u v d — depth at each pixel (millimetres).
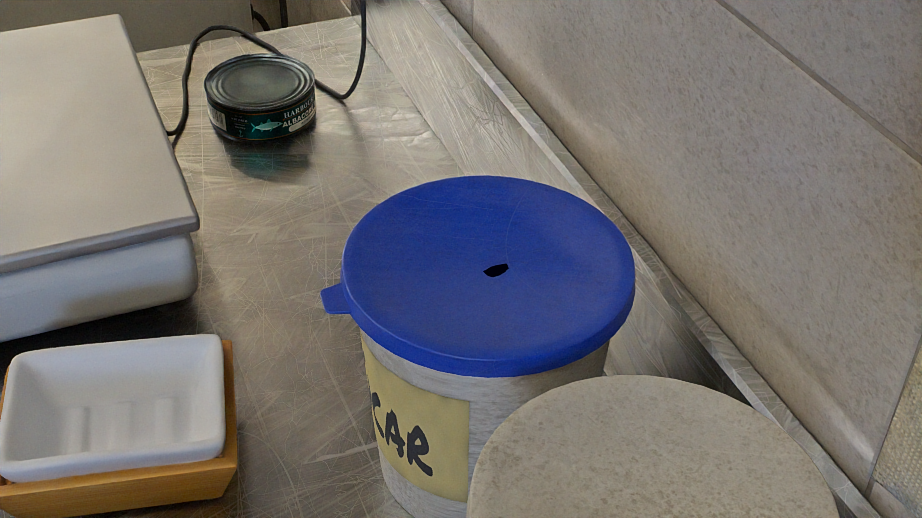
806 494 451
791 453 466
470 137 831
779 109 508
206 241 797
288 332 727
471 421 542
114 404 644
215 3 1099
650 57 603
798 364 540
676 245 623
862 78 453
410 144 894
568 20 684
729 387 565
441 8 854
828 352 515
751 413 482
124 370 646
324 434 661
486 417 539
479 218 586
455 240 572
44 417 630
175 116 920
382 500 624
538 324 525
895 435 334
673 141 601
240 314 739
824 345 517
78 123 766
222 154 880
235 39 1020
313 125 913
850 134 467
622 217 658
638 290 634
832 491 506
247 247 792
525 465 460
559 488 451
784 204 521
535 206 595
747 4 513
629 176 656
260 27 1573
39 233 674
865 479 511
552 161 705
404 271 553
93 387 645
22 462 577
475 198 600
